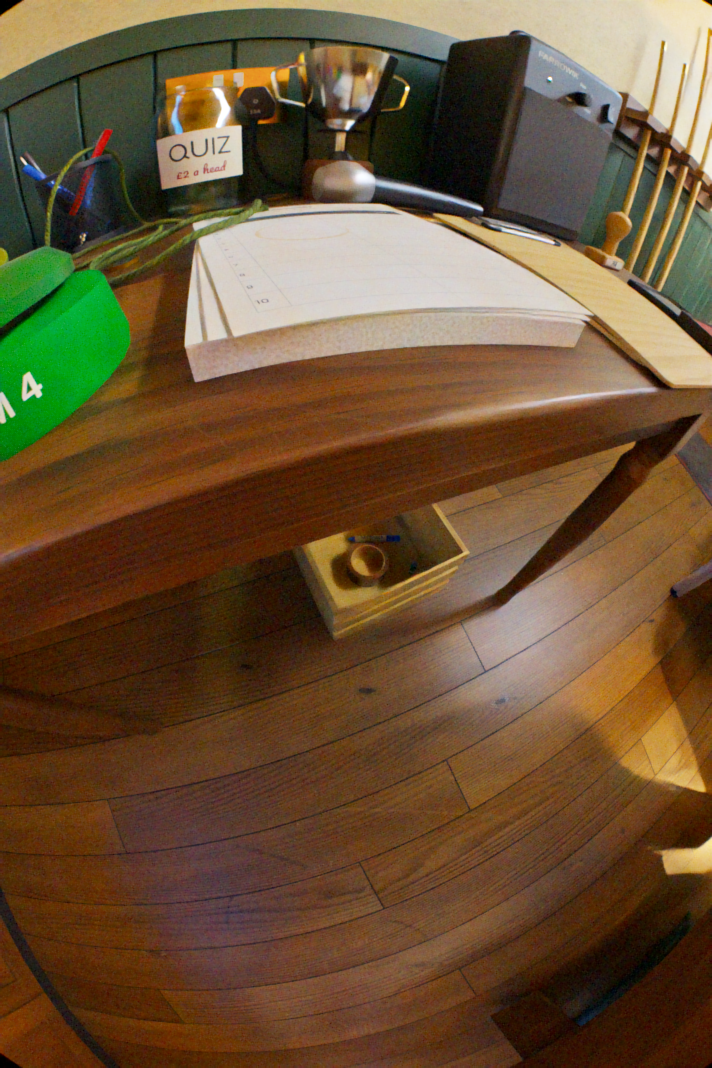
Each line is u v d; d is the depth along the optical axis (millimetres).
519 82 131
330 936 431
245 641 770
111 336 85
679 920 321
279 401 85
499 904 476
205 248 122
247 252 115
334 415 84
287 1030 236
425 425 86
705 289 705
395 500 203
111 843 471
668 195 379
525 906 466
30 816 437
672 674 775
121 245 162
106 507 66
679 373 126
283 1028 239
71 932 277
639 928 353
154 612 777
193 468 73
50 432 77
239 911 443
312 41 129
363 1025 265
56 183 119
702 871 407
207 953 359
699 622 867
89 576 77
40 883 335
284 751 656
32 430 71
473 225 209
